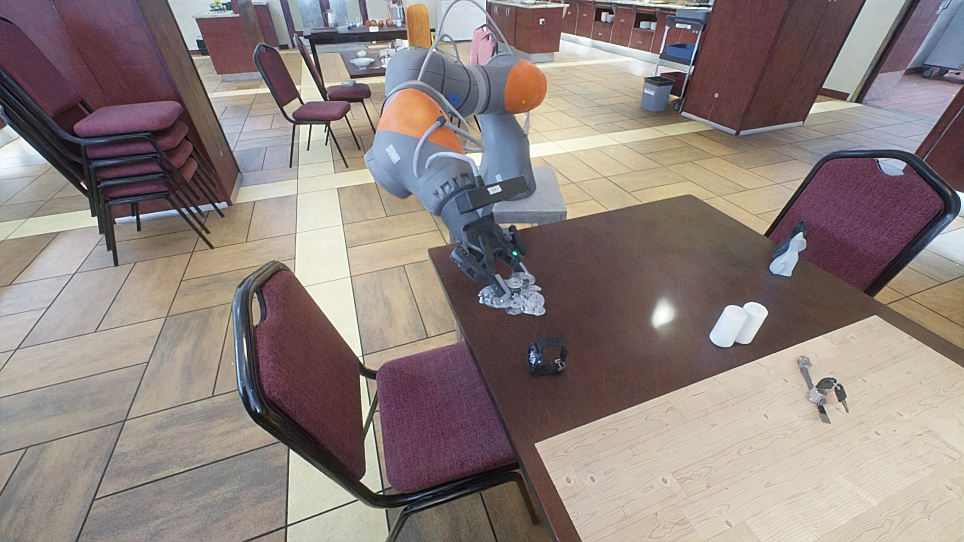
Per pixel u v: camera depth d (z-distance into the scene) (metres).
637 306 0.888
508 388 0.717
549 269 1.001
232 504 1.248
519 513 1.219
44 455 1.382
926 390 0.704
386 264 2.265
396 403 1.006
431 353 1.140
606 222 1.184
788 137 3.887
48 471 1.337
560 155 3.571
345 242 2.459
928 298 1.987
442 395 1.017
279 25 8.530
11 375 1.661
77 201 2.940
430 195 0.589
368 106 4.946
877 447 0.621
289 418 0.648
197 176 2.512
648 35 6.887
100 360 1.721
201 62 7.553
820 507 0.553
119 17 2.093
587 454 0.617
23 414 1.513
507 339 0.812
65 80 1.995
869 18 4.546
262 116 4.646
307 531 1.185
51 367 1.693
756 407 0.680
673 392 0.706
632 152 3.612
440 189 0.579
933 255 2.281
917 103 4.800
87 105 2.105
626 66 6.815
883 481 0.580
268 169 3.387
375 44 9.211
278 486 1.290
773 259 1.025
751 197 2.880
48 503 1.256
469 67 1.045
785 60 3.596
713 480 0.584
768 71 3.603
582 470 0.597
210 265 2.275
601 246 1.082
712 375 0.735
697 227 1.156
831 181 1.260
